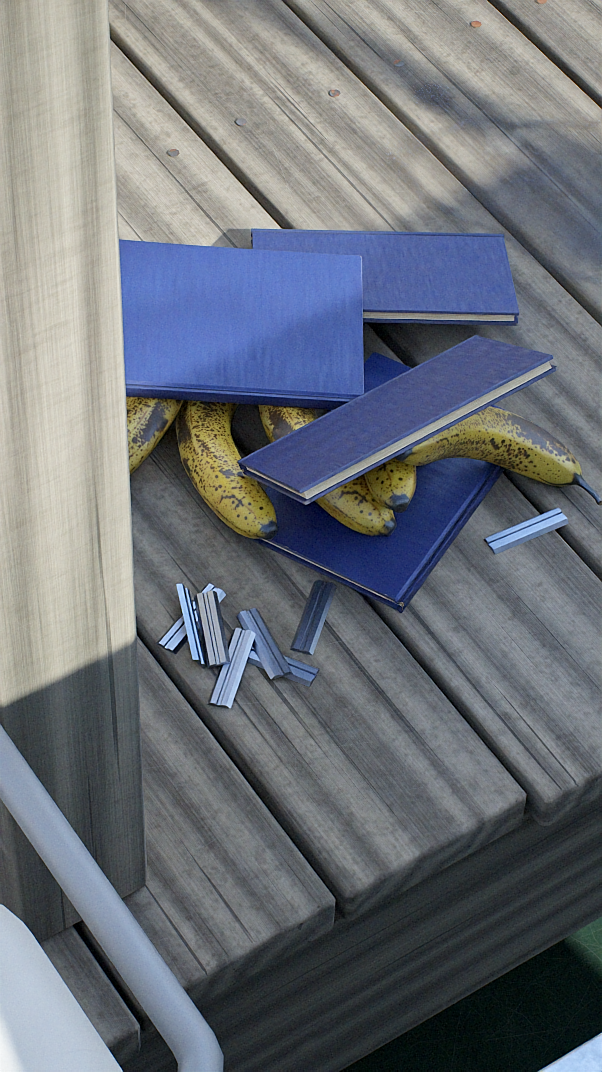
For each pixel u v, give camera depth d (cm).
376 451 159.3
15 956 111.5
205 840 157.2
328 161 196.4
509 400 181.2
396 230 191.8
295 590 169.8
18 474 119.0
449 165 197.5
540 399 181.3
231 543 172.2
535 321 186.2
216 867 156.0
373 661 166.2
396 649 166.9
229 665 165.0
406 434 159.8
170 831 157.6
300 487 158.5
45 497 121.5
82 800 143.2
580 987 214.7
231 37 205.3
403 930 165.2
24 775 127.9
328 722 163.1
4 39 99.3
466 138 198.4
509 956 179.0
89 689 135.5
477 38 206.0
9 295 109.9
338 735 162.5
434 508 173.2
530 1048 211.0
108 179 108.4
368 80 203.1
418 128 199.5
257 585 170.0
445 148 197.7
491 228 192.2
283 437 170.7
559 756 162.0
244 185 196.3
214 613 167.3
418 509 173.1
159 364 173.0
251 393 172.6
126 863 151.2
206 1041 118.9
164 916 153.8
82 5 100.5
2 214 106.1
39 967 111.8
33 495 120.8
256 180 194.9
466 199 194.1
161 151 196.6
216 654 165.4
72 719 136.6
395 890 158.2
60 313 112.7
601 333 185.6
